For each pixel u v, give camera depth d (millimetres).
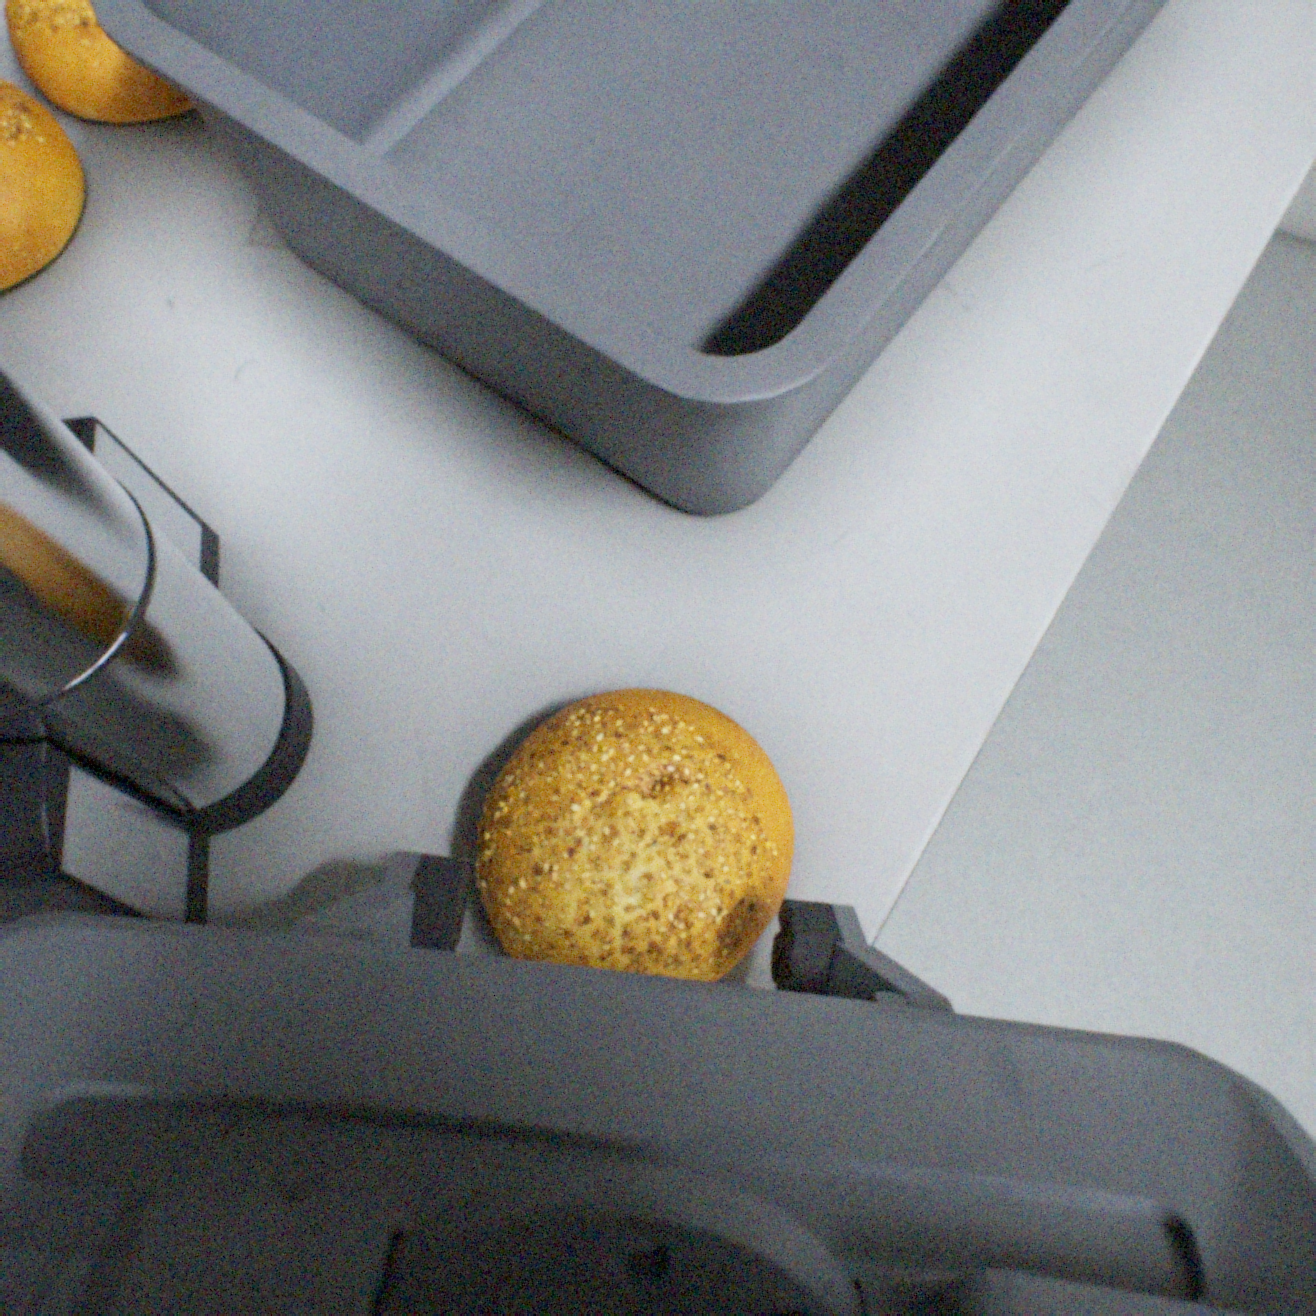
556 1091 153
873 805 281
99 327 341
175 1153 138
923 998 200
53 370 336
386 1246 126
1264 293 1417
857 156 351
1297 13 370
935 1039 176
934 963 1137
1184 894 1155
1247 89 360
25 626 182
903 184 346
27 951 166
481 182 352
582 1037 164
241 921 275
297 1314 118
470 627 302
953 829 1186
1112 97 361
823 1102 159
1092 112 359
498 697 294
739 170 351
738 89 362
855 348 284
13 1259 119
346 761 289
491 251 240
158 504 274
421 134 360
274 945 175
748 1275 121
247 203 357
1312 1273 138
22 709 198
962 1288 121
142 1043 151
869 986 209
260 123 255
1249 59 364
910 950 1142
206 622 230
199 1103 145
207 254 350
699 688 293
